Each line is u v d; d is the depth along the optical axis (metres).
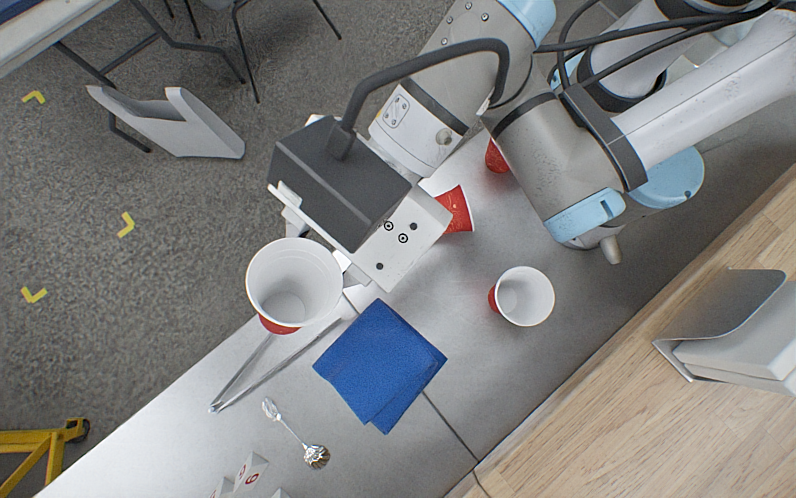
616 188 0.281
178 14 1.733
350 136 0.180
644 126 0.264
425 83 0.241
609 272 0.590
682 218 0.605
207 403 0.559
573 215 0.283
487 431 0.547
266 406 0.557
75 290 1.494
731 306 0.373
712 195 0.612
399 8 1.727
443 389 0.559
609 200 0.277
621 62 0.306
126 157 1.601
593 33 1.692
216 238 1.529
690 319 0.405
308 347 0.573
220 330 1.459
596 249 0.597
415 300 0.584
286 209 0.314
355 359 0.558
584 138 0.281
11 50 0.862
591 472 0.400
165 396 0.561
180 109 1.208
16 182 1.584
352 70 1.669
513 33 0.223
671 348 0.420
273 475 0.539
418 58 0.166
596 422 0.409
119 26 1.724
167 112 1.371
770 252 0.443
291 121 1.625
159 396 0.561
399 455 0.542
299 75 1.667
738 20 0.284
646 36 0.338
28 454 1.381
